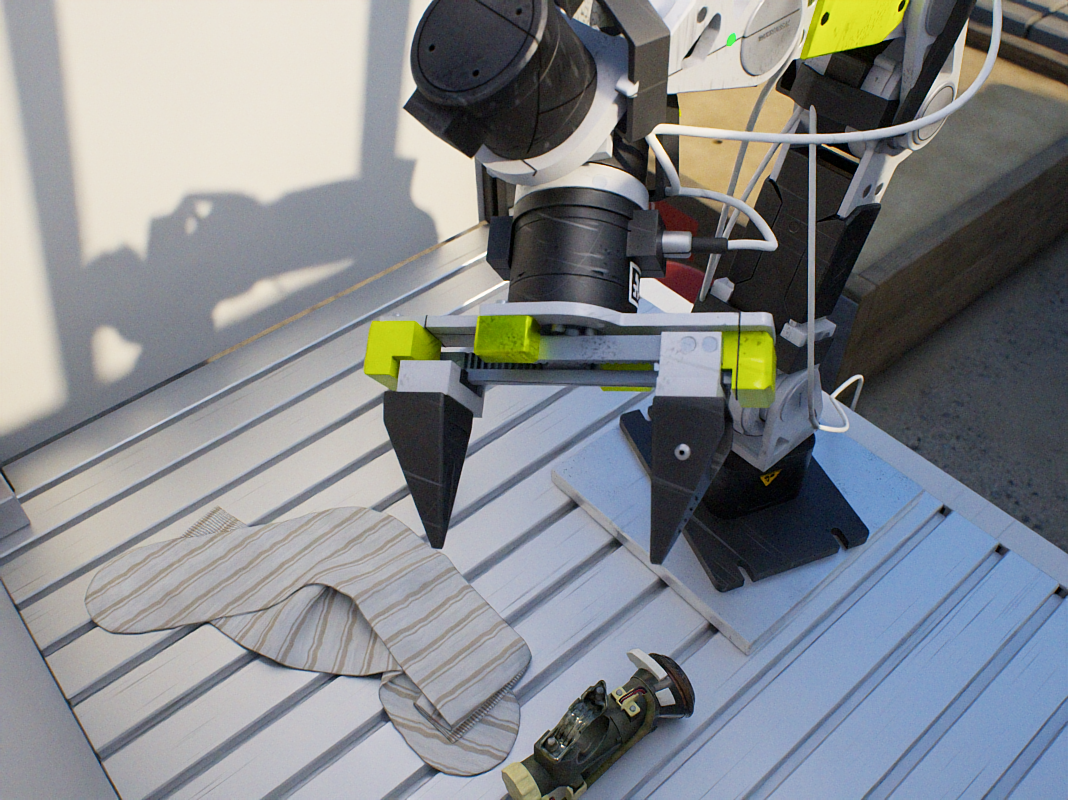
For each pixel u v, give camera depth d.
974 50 2.356
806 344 0.602
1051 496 1.712
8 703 0.415
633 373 0.376
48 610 0.698
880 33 0.458
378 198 0.911
